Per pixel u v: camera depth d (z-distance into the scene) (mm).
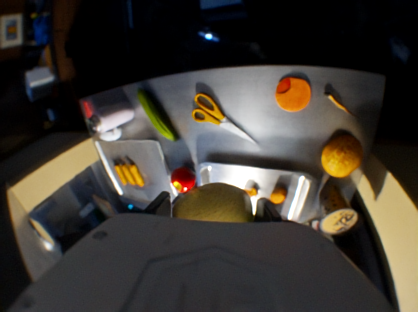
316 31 867
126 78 1326
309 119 322
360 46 777
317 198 402
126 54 1269
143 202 685
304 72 283
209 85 364
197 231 54
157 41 1283
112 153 620
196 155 470
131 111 463
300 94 299
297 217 407
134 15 1205
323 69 265
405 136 304
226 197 116
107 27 1207
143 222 56
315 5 771
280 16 906
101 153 649
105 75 1098
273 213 96
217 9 814
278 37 990
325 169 358
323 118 309
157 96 422
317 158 354
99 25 909
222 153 438
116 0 1038
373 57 764
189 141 455
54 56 633
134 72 1477
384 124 409
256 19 974
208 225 59
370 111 258
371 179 282
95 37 1012
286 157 381
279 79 308
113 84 1195
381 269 681
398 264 116
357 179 334
